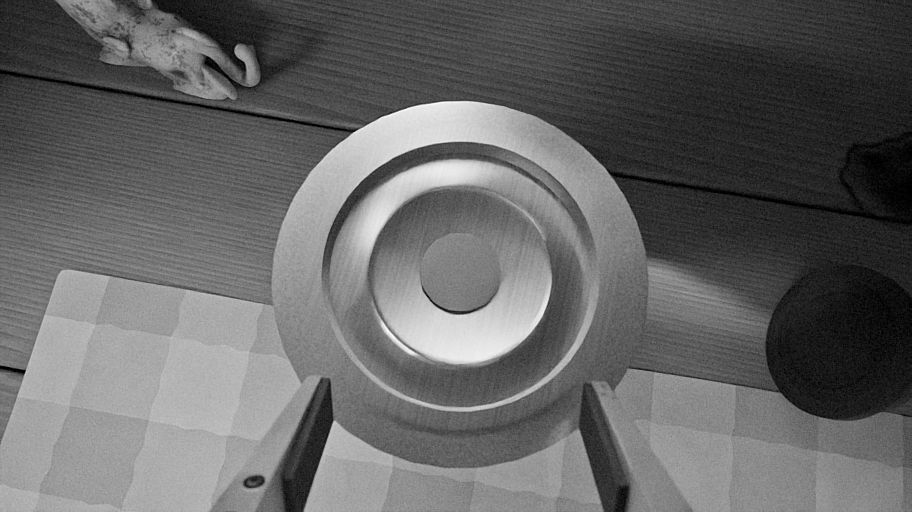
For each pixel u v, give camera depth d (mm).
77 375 271
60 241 288
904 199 294
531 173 177
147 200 293
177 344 275
